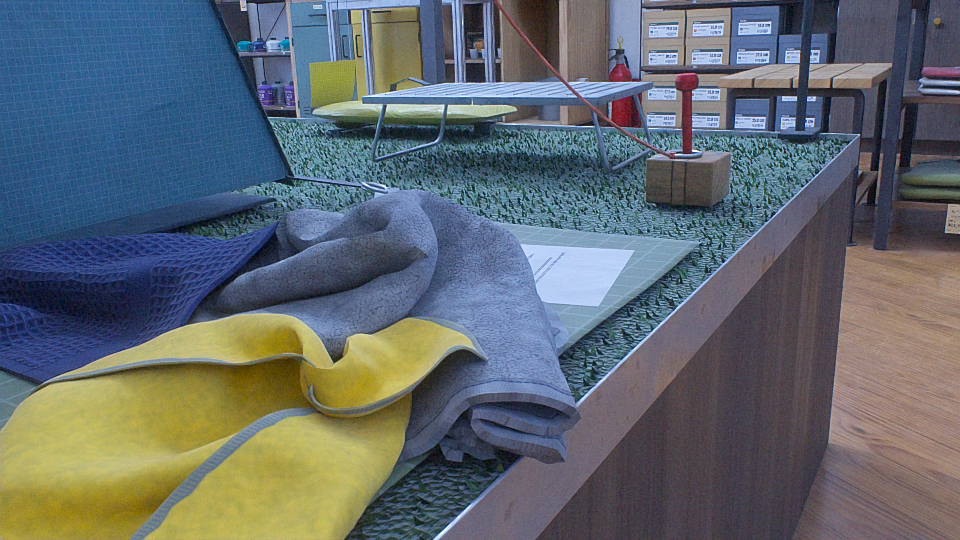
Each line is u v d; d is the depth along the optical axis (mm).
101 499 269
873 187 2674
